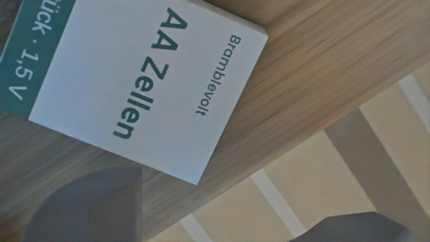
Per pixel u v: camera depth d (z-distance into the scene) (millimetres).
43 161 389
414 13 376
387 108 1250
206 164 377
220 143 392
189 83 363
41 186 393
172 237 1301
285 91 385
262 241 1314
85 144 388
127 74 360
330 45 379
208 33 356
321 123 392
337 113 391
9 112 380
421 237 1331
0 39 368
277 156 397
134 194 281
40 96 360
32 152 387
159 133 370
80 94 361
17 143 385
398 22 377
